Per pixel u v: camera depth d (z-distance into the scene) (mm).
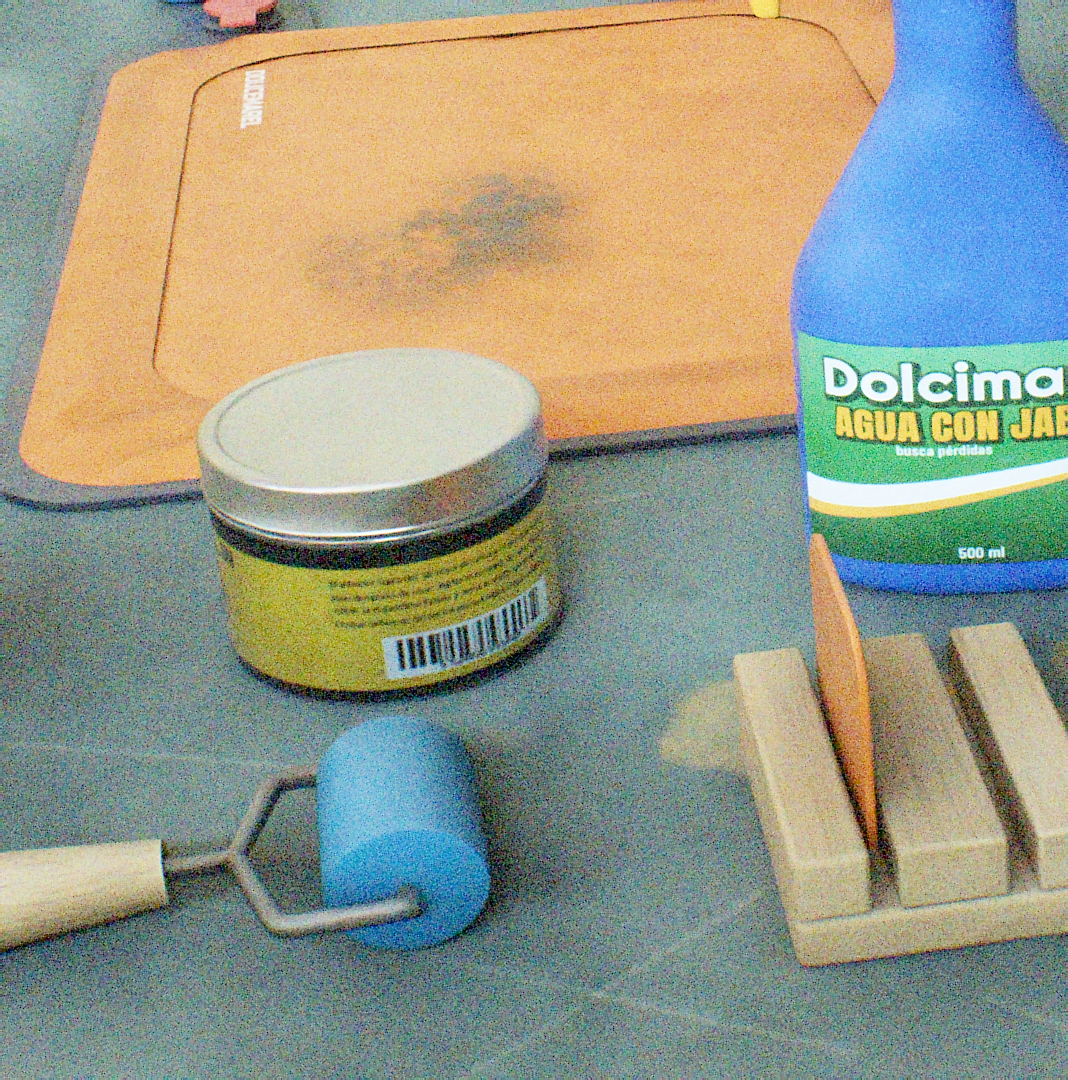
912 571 640
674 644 631
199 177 938
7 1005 516
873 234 617
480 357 653
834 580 527
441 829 517
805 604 646
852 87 993
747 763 572
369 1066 494
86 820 575
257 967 523
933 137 608
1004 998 502
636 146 944
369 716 608
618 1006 506
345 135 972
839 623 522
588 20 1089
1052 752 534
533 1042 497
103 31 1139
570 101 997
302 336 800
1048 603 640
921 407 623
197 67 1054
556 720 602
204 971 523
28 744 605
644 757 586
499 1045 497
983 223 613
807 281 627
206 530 699
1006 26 607
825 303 623
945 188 611
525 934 529
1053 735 540
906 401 623
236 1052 499
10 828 574
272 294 832
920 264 614
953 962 513
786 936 523
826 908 508
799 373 638
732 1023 499
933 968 512
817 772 532
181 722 610
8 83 1077
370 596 600
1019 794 523
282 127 986
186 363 785
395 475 594
